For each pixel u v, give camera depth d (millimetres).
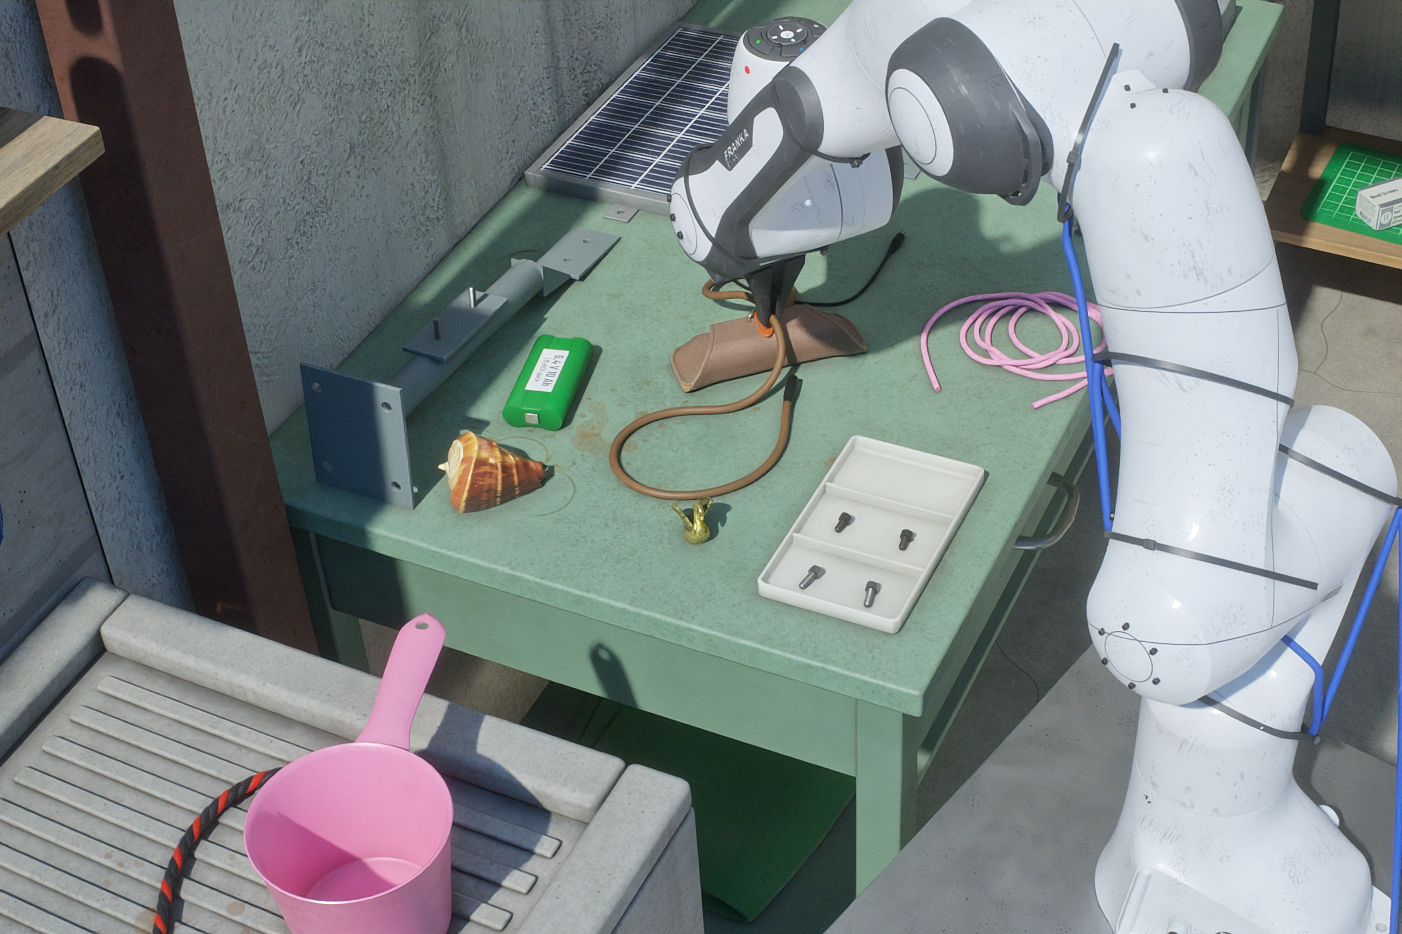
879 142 1416
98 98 1438
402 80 1922
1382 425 2950
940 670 1606
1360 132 3255
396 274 2000
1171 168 1152
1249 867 1395
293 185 1805
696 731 2284
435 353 1818
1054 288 1964
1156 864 1418
